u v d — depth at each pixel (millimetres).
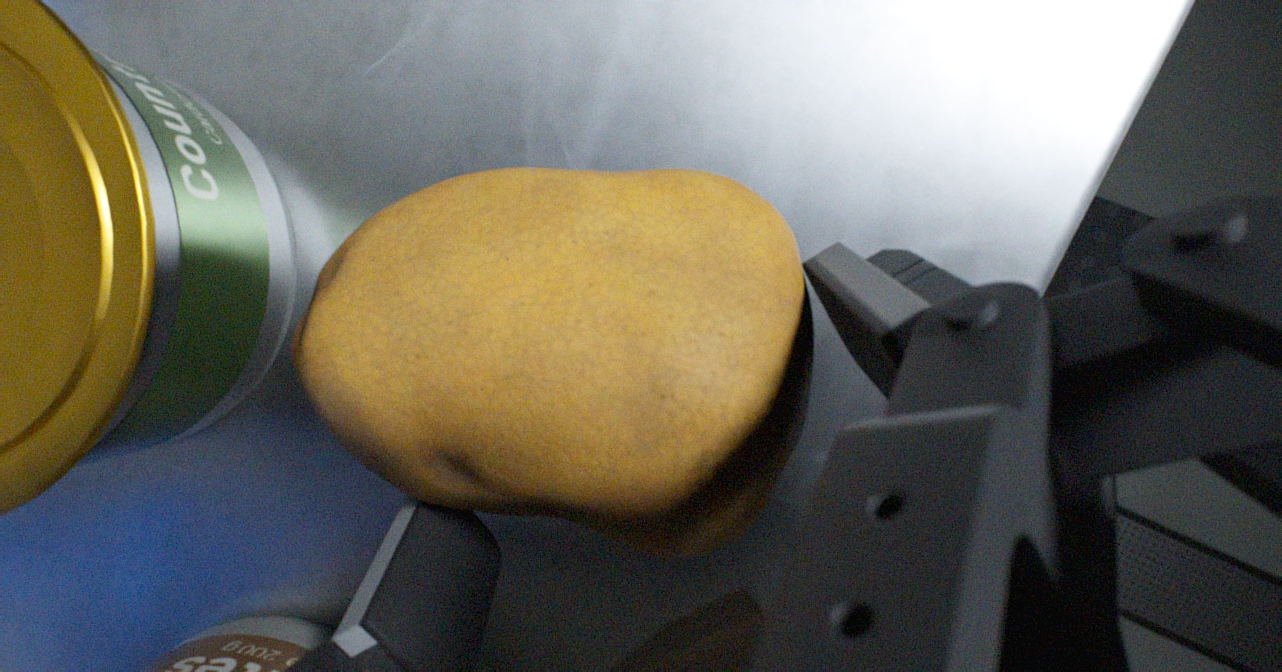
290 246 137
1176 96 880
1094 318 62
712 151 128
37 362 102
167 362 111
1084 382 59
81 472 151
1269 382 55
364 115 137
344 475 142
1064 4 118
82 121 99
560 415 85
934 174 122
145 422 117
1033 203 120
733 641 50
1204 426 58
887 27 122
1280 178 869
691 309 87
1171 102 882
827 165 125
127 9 143
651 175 101
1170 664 921
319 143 138
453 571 112
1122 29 117
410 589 100
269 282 130
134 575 150
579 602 136
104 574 151
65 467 100
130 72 116
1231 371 55
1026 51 119
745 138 127
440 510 118
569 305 87
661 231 94
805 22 124
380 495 141
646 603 135
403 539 106
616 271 89
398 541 106
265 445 144
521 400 85
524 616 138
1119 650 56
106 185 96
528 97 132
